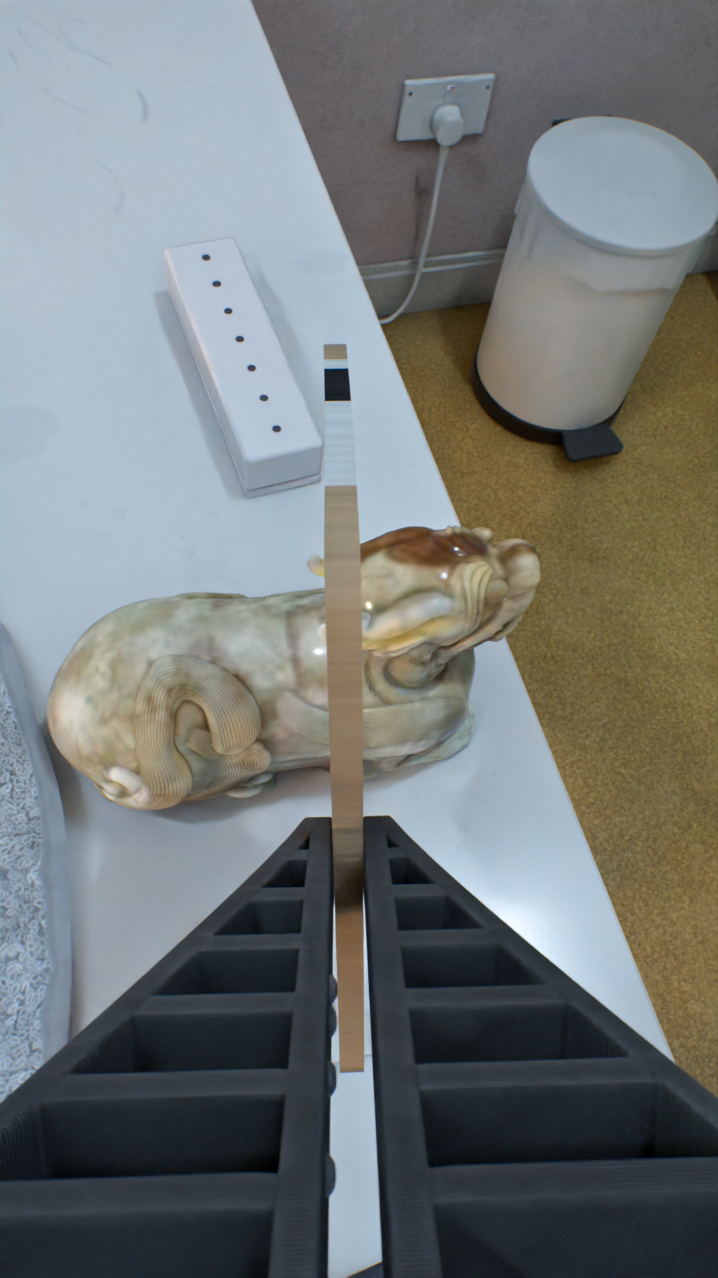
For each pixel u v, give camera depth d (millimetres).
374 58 1087
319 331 375
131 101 428
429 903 111
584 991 89
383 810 288
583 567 1260
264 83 444
